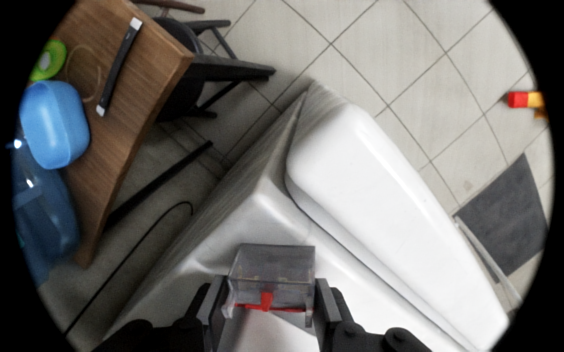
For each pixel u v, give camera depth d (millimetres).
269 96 893
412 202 105
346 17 725
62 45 167
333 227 132
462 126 824
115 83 194
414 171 106
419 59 746
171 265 179
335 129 98
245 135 978
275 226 117
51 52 160
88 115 214
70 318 298
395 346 64
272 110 917
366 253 138
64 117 171
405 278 131
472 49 684
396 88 810
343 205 111
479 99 762
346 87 839
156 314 187
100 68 188
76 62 187
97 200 269
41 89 179
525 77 671
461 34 669
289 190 132
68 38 175
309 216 136
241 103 919
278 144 191
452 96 781
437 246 115
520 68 661
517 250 1046
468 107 786
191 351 61
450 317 146
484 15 611
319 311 95
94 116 213
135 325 65
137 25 163
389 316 142
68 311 304
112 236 482
